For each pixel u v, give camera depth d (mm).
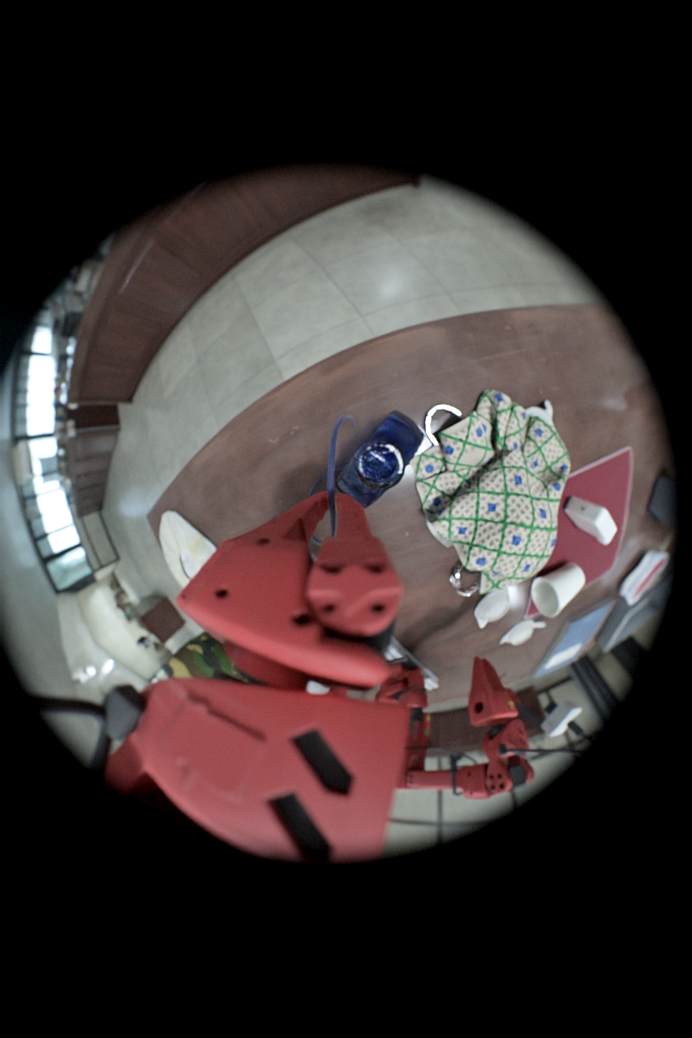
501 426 147
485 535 154
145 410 1354
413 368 181
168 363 1094
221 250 425
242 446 278
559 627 202
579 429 111
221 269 593
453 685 351
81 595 3485
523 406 145
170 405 1231
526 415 131
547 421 113
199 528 371
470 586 249
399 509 247
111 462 2015
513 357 125
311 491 265
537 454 131
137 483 1778
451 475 194
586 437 108
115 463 1946
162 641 2092
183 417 1228
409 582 277
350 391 214
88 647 2174
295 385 227
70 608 2067
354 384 209
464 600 260
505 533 135
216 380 1050
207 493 331
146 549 2270
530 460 142
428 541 249
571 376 89
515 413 134
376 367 194
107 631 3994
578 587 126
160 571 2307
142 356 958
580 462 125
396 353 180
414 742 136
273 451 267
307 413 237
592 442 104
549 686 1056
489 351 136
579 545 153
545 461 128
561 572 158
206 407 1141
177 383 1139
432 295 530
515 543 127
